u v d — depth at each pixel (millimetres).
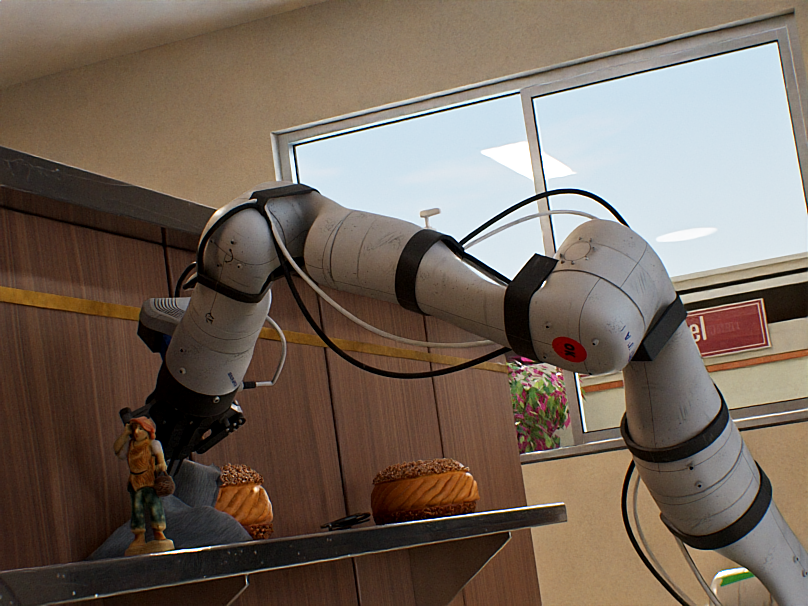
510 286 1251
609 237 1258
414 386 2553
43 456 1559
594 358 1243
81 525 1599
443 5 6018
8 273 1560
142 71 6456
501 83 5981
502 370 3002
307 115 6180
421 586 2390
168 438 1549
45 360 1592
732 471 1354
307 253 1355
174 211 1794
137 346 1765
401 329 2545
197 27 6285
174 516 1561
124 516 1677
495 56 5928
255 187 1416
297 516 2066
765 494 1389
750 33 5667
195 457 1842
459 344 1340
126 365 1736
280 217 1386
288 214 1395
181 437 1591
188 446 1577
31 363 1569
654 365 1328
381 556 2302
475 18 5968
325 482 2167
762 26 5654
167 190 6371
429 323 2674
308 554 1626
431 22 6029
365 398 2353
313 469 2138
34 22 5973
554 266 1260
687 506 1364
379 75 6087
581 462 5691
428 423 2583
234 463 1930
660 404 1336
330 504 2169
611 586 5617
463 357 2807
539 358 1282
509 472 2935
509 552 2851
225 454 1912
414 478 2164
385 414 2416
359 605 2207
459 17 5991
